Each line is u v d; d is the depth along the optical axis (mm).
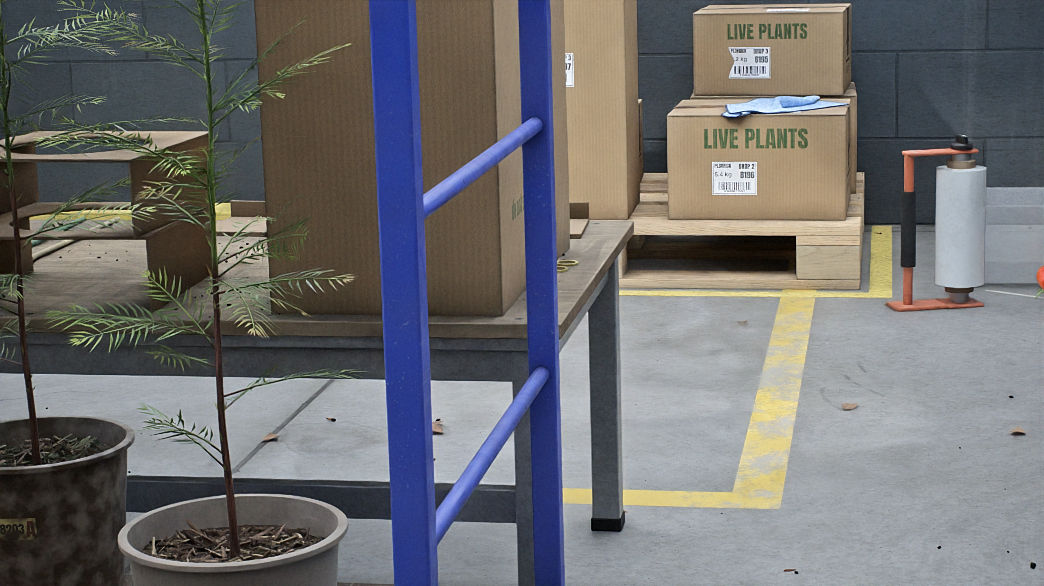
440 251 2233
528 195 1973
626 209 4566
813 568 2690
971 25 5101
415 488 1445
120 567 1969
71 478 1888
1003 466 3118
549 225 1976
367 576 2708
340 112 2221
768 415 3446
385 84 1387
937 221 4223
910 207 4192
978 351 3855
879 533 2823
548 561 2049
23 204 2524
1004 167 5160
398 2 1374
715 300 4379
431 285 2243
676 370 3776
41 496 1879
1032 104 5115
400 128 1392
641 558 2748
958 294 4247
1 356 2347
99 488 1913
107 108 5551
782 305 4308
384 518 2305
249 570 1593
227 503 1668
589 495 3031
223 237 2786
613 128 4533
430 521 1456
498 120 2199
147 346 2312
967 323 4092
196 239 2464
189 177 2426
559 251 2562
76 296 2413
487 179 2207
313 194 2246
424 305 1432
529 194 1973
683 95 5266
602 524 2862
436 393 3658
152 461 3278
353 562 2765
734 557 2741
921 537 2801
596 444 2841
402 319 1420
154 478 2354
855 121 4812
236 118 5492
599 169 4557
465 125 2199
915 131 5180
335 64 2210
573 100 4533
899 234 5096
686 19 5223
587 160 4557
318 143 2232
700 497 3006
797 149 4471
